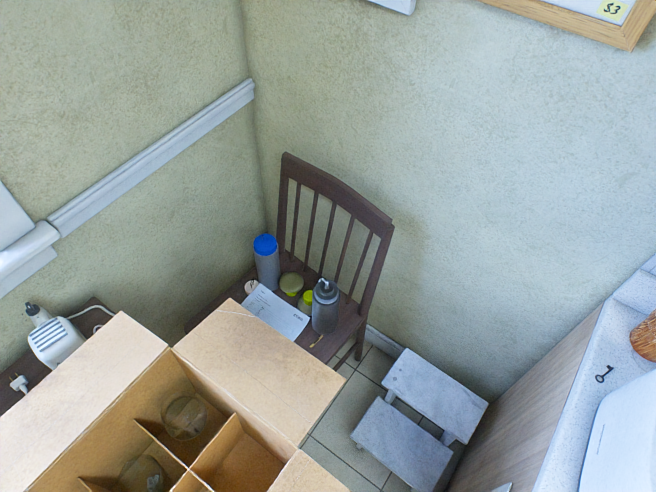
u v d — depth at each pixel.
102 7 0.808
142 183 1.102
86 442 0.718
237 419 0.841
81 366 0.784
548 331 1.198
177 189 1.220
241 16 1.102
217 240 1.517
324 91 1.104
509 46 0.775
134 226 1.153
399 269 1.420
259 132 1.380
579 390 0.852
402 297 1.520
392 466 1.435
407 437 1.489
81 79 0.842
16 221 0.855
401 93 0.973
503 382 1.497
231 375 0.770
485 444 1.350
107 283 1.174
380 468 1.595
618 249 0.911
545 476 0.763
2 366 1.021
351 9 0.910
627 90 0.713
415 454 1.459
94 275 1.121
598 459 0.721
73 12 0.771
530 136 0.862
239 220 1.572
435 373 1.435
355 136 1.144
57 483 0.707
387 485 1.564
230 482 0.880
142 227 1.179
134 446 0.863
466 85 0.871
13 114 0.772
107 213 1.056
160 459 0.900
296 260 1.561
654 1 0.602
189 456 0.905
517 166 0.922
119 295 1.237
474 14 0.775
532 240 1.027
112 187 1.002
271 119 1.302
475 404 1.381
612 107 0.742
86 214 0.989
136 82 0.945
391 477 1.579
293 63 1.104
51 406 0.739
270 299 1.466
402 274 1.429
